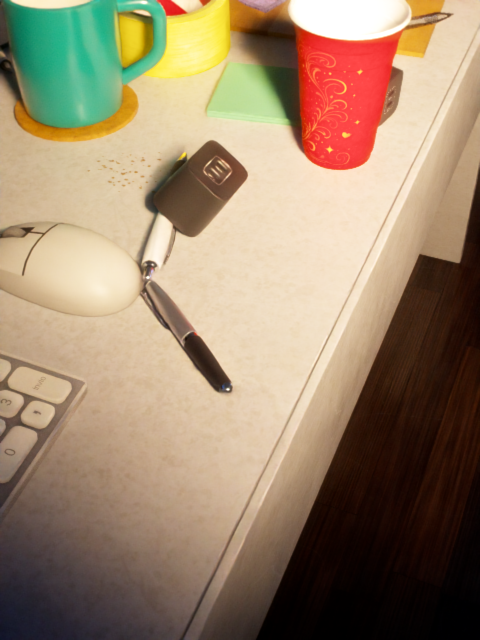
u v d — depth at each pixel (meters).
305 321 0.553
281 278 0.582
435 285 1.731
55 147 0.692
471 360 1.589
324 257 0.596
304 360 0.530
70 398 0.503
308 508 0.592
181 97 0.744
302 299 0.567
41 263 0.554
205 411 0.502
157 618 0.414
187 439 0.488
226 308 0.562
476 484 1.400
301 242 0.608
